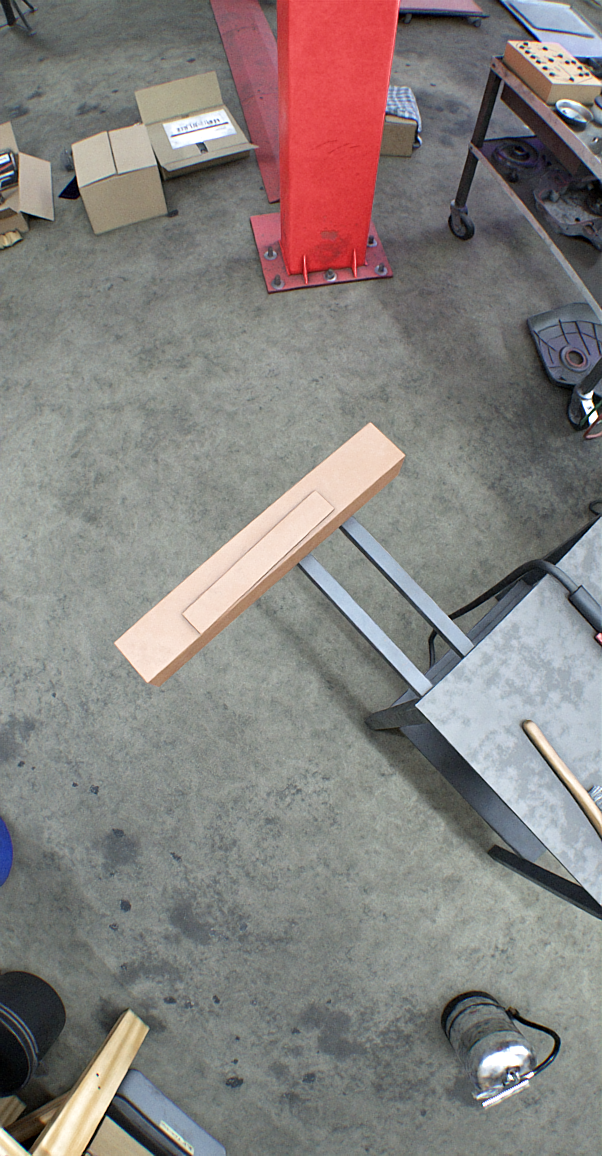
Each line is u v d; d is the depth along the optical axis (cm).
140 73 252.3
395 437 201.8
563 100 135.8
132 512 194.0
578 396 191.8
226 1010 158.9
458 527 195.1
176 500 195.2
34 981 154.2
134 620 186.1
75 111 244.1
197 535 192.6
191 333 209.9
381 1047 156.5
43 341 208.9
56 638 184.1
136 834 171.3
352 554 192.3
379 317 213.1
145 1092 142.6
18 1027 126.6
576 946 164.5
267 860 170.6
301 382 205.9
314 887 169.0
